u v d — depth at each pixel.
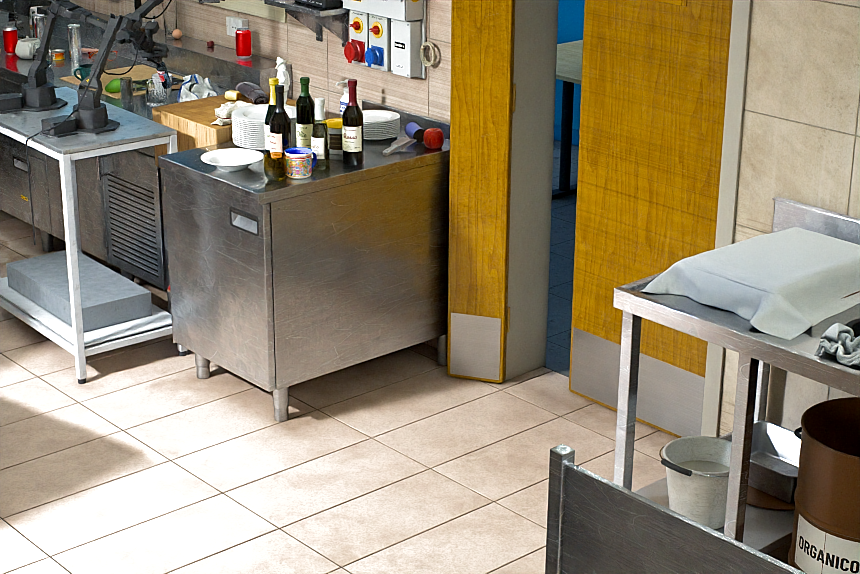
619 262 5.487
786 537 4.442
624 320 4.407
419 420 5.617
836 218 4.619
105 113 5.841
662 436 5.496
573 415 5.656
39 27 7.355
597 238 5.541
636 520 2.376
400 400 5.772
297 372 5.526
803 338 4.054
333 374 5.993
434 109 5.908
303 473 5.218
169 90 6.479
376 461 5.304
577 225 5.602
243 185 5.288
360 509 4.986
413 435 5.495
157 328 6.067
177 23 7.123
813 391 4.855
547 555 2.540
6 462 5.278
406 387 5.882
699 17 4.970
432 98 5.903
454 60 5.533
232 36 6.812
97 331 5.993
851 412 4.370
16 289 6.392
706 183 5.106
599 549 2.455
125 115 6.046
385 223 5.615
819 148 4.630
